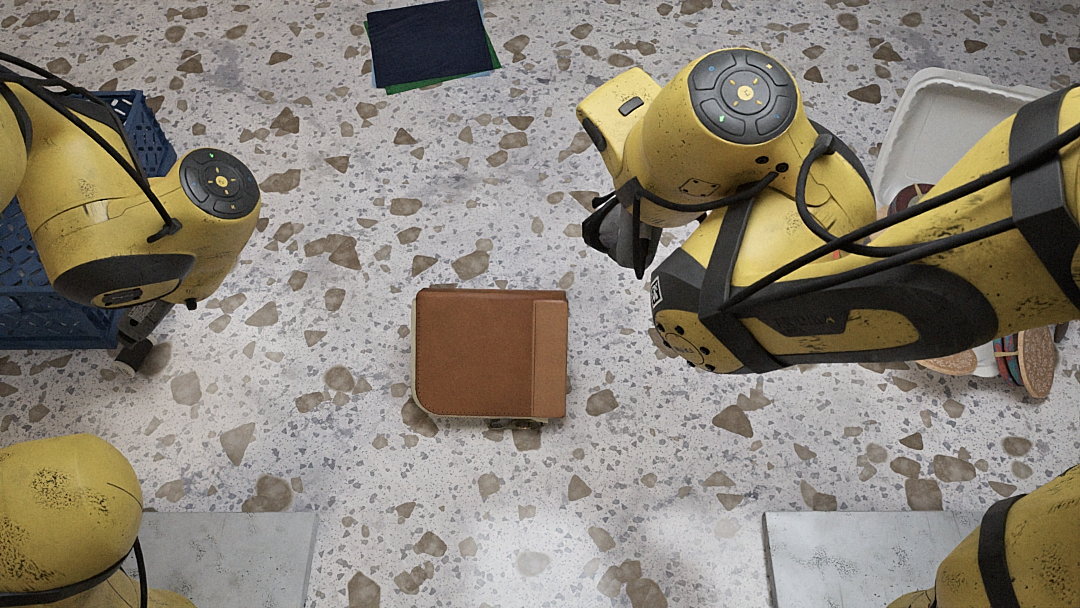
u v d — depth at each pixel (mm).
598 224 872
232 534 983
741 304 538
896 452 1032
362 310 1165
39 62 1454
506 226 1235
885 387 1079
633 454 1041
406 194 1273
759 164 591
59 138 740
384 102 1379
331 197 1274
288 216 1257
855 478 1016
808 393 1078
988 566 567
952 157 1140
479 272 1193
